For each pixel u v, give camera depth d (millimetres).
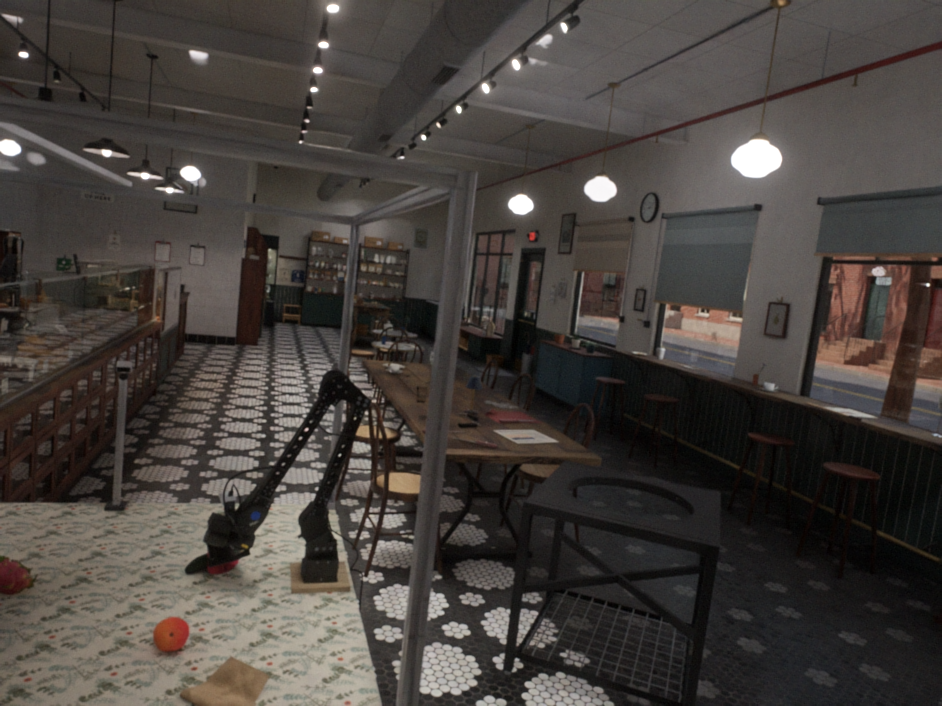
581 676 2696
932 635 3567
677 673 2762
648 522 2620
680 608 3549
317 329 15205
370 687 1404
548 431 3998
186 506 2255
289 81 7583
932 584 4274
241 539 1725
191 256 10820
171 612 1602
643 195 8154
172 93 8543
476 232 14968
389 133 6508
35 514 2059
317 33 5847
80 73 8224
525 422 4173
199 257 10857
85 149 5620
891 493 4659
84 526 2015
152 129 865
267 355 10577
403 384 5039
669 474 6204
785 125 5929
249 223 13085
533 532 4388
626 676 2700
